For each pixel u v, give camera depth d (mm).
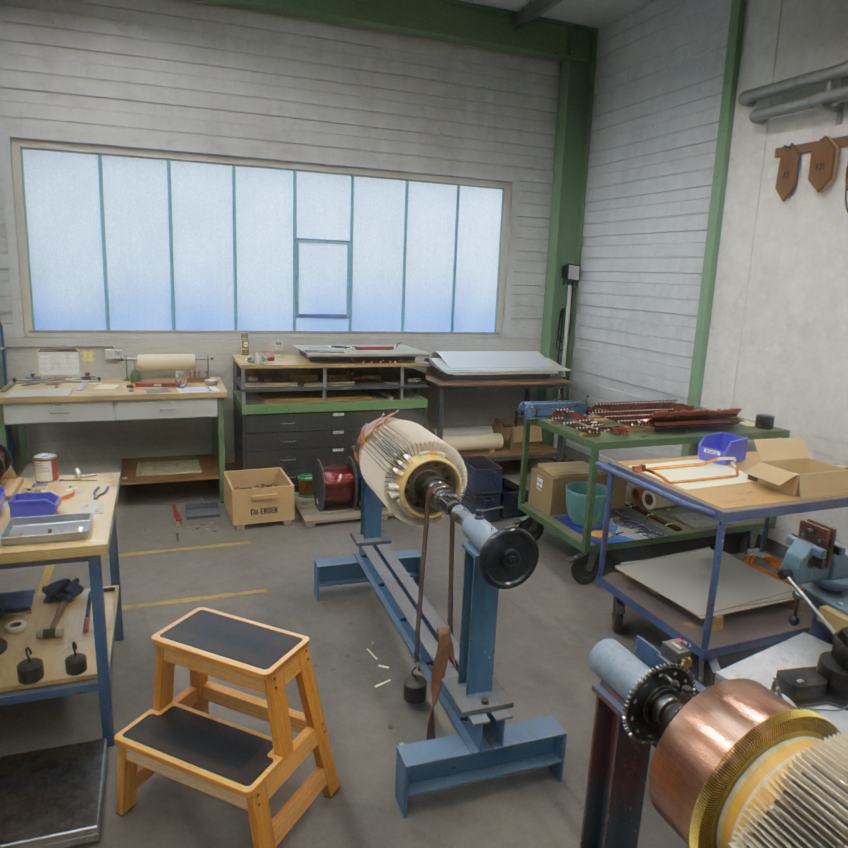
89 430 5651
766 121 4628
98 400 4838
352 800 2379
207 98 5448
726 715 1175
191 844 2161
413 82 6009
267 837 2044
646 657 1563
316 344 6190
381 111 5963
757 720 1147
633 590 3459
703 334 5209
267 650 2181
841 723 1710
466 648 2476
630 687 1466
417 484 2842
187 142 5464
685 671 1449
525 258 6782
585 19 6142
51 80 5040
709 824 1106
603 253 6442
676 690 1430
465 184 6425
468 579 2416
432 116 6133
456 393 6798
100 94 5175
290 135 5735
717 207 5017
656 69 5642
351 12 5613
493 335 6860
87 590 3205
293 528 4898
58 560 2389
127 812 2276
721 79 4994
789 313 4542
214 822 2254
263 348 6027
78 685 2508
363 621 3626
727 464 3501
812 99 4117
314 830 2241
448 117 6188
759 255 4752
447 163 6275
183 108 5417
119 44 5149
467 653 2482
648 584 3353
